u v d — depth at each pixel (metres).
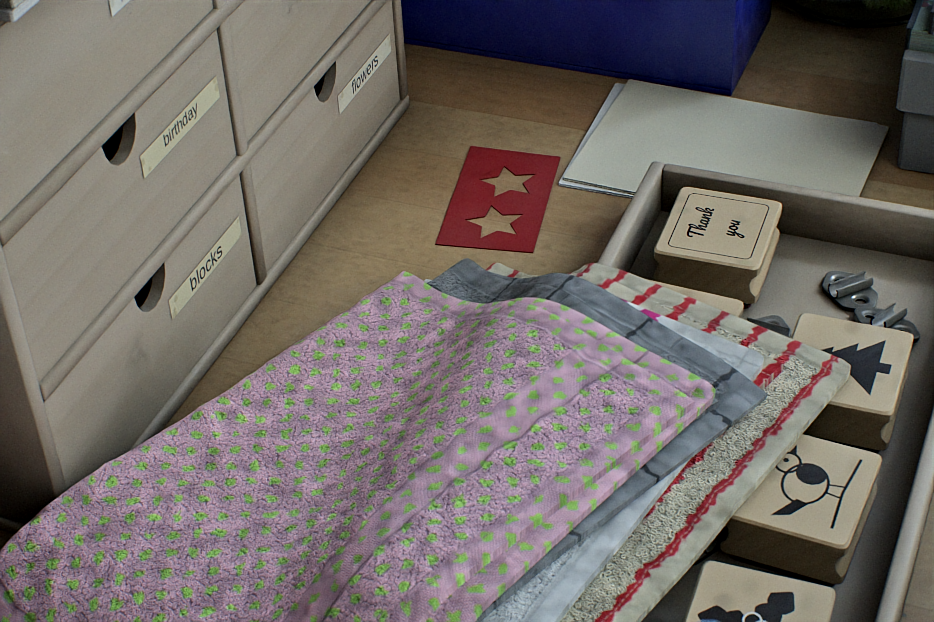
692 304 0.758
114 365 0.717
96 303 0.693
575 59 0.982
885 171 0.895
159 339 0.749
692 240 0.801
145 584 0.655
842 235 0.837
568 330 0.705
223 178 0.771
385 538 0.625
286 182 0.838
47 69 0.627
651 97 0.956
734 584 0.636
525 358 0.694
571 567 0.630
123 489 0.691
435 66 0.998
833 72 0.973
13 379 0.654
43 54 0.623
